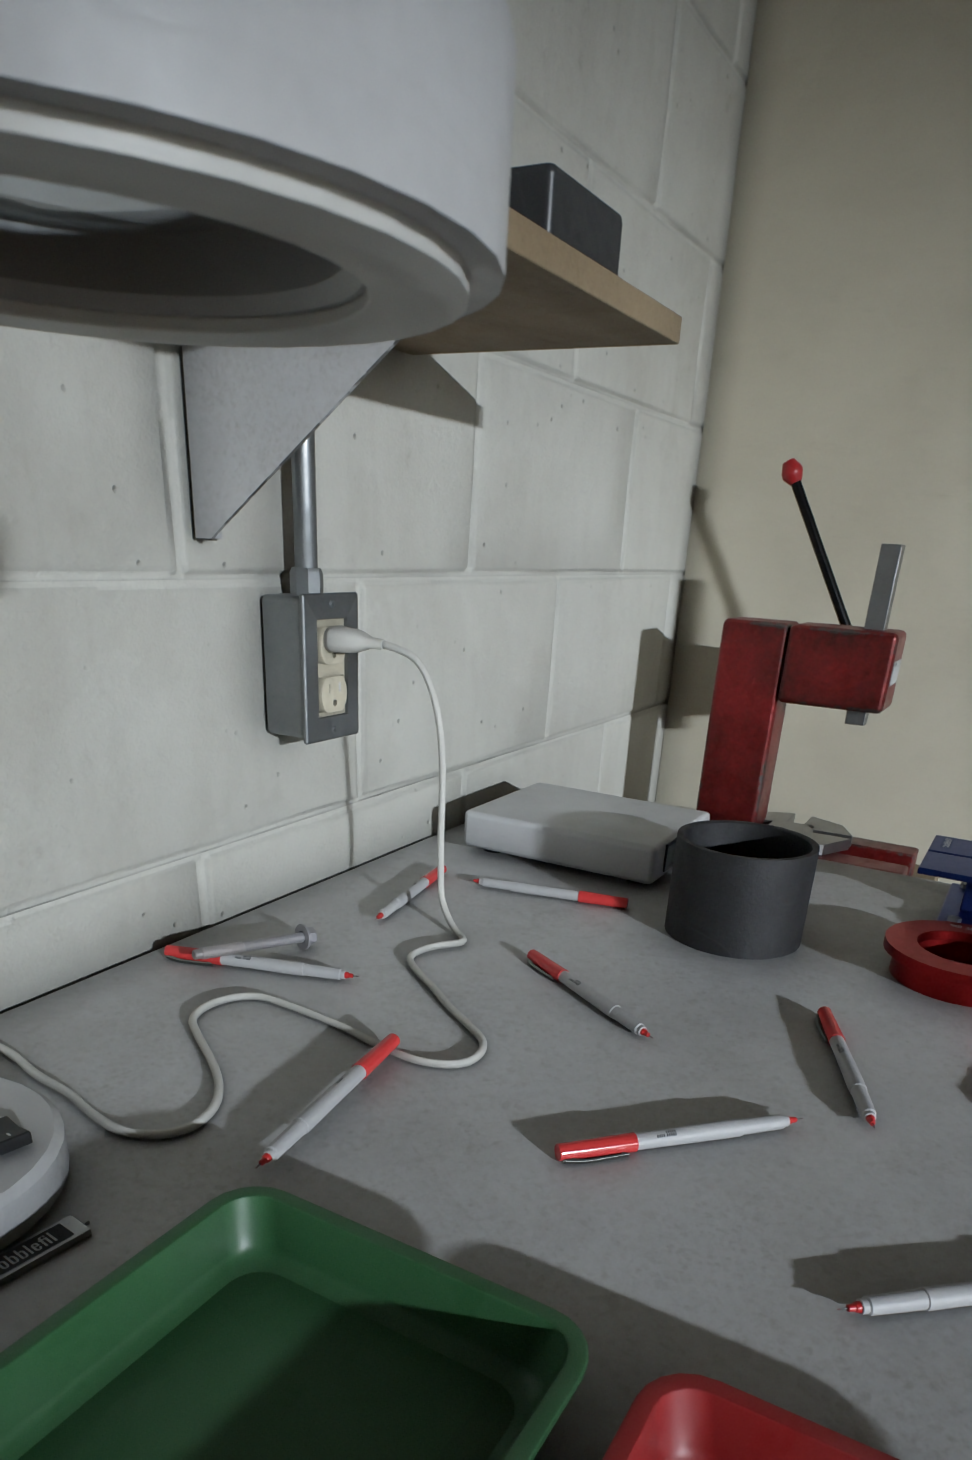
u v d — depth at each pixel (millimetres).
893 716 1458
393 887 892
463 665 1030
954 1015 700
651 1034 649
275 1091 560
